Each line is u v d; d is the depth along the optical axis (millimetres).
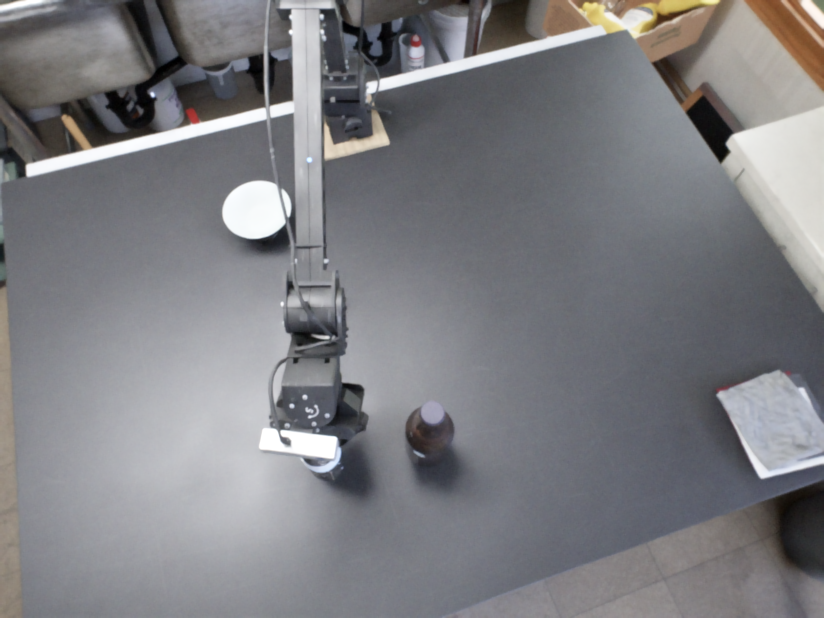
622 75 1324
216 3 1502
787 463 957
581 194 1191
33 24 1399
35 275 1120
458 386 1025
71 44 1469
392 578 899
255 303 1093
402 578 899
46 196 1195
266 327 1073
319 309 715
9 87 1515
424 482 957
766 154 1208
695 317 1077
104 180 1211
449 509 940
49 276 1119
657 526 928
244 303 1093
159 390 1024
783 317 1076
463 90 1309
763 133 1230
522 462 970
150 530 929
